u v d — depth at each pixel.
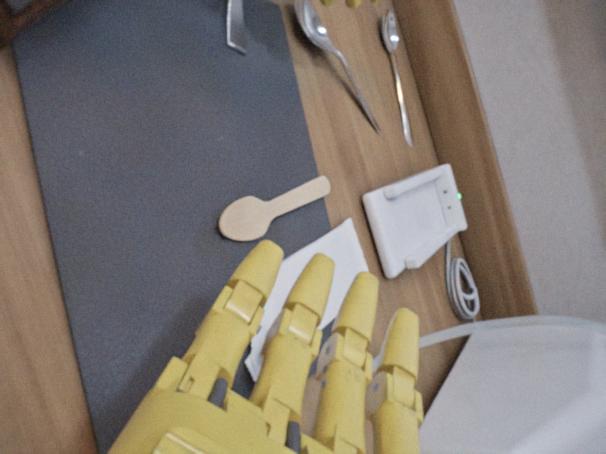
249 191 0.237
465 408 0.323
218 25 0.243
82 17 0.177
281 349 0.125
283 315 0.137
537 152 0.464
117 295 0.167
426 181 0.394
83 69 0.173
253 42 0.266
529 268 0.496
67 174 0.160
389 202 0.351
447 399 0.342
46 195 0.153
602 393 0.294
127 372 0.164
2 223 0.143
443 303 0.432
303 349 0.129
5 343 0.137
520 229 0.491
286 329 0.132
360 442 0.112
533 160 0.468
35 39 0.160
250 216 0.231
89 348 0.154
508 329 0.429
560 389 0.309
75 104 0.168
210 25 0.238
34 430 0.138
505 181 0.488
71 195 0.160
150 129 0.194
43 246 0.151
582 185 0.448
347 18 0.386
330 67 0.343
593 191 0.444
